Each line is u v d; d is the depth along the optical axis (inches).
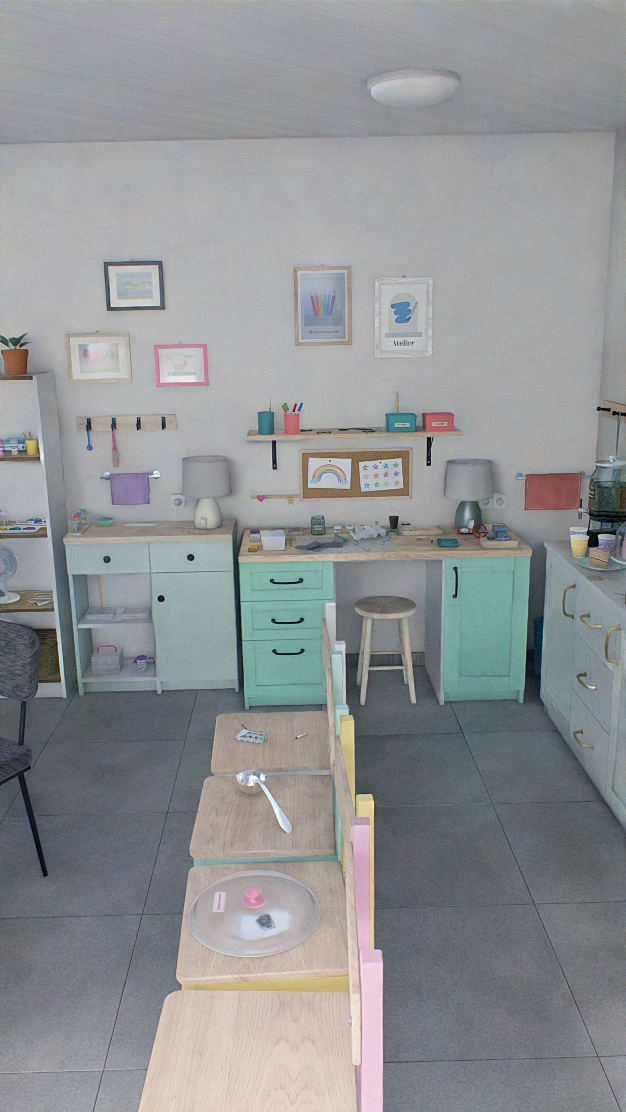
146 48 107.91
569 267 169.32
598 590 129.28
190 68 116.83
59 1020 94.09
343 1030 68.11
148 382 173.48
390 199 165.92
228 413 175.15
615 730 125.11
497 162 164.61
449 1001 95.53
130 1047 90.38
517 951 102.81
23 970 101.50
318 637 164.08
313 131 157.65
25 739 158.15
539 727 158.46
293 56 112.50
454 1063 87.59
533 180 165.46
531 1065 87.16
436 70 119.56
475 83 127.48
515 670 166.19
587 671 136.57
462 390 174.68
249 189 165.16
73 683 180.98
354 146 163.61
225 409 174.95
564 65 119.24
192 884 86.19
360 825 67.35
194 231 166.82
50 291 169.09
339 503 179.85
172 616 171.78
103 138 159.71
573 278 169.82
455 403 175.28
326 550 161.78
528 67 119.83
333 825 95.71
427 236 167.61
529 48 111.29
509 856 120.89
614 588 129.22
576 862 119.24
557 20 100.91
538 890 113.62
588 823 128.30
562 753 148.90
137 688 177.99
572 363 173.71
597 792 136.55
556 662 153.95
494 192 165.88
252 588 161.93
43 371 172.69
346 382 174.00
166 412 174.93
